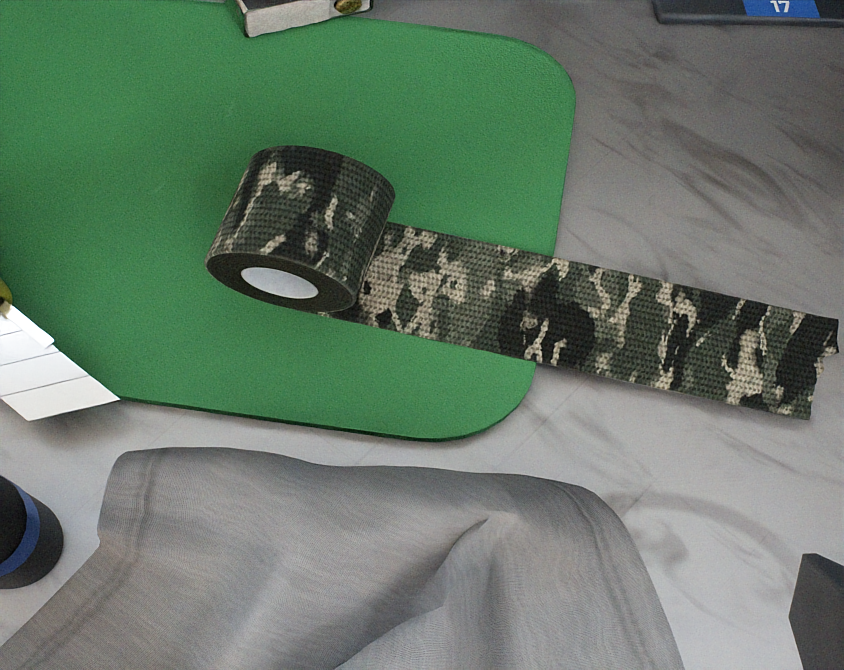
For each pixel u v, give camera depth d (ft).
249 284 0.866
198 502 0.810
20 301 0.893
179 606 0.810
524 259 0.928
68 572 0.822
